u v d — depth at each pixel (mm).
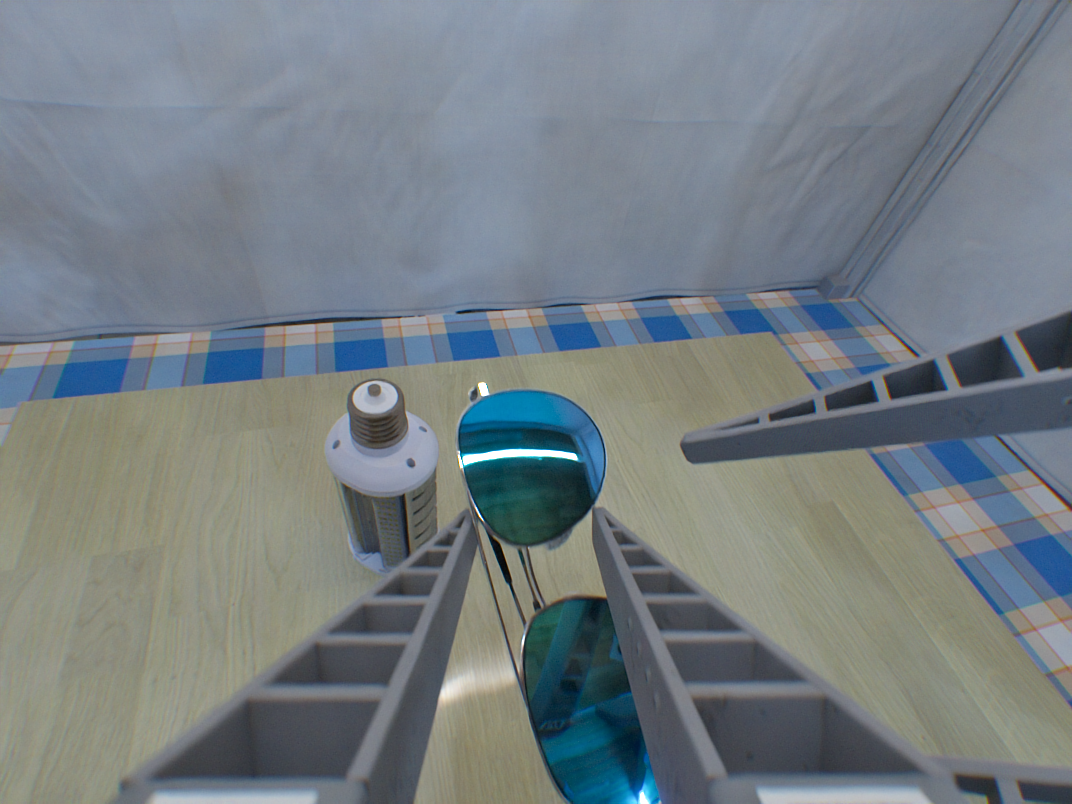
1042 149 593
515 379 625
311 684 91
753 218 702
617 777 140
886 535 548
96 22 396
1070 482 607
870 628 479
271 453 518
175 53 424
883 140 668
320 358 609
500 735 388
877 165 696
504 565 186
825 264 814
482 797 363
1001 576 534
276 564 449
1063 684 469
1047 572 544
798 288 1176
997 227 644
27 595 409
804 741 78
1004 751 425
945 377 143
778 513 548
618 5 481
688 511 536
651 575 123
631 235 670
